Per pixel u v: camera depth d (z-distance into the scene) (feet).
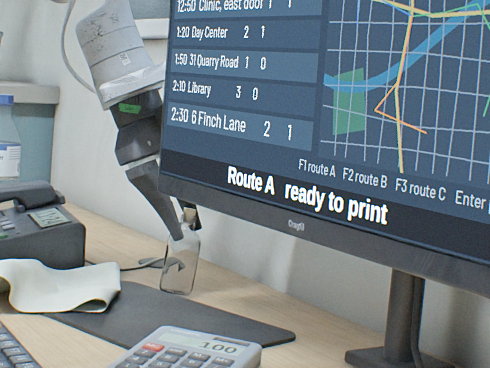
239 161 2.845
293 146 2.601
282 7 2.665
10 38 6.991
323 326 3.290
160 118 3.540
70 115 5.865
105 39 3.518
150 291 3.586
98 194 5.446
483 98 1.983
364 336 3.188
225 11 2.941
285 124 2.637
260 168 2.743
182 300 3.481
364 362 2.788
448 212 2.067
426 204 2.130
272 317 3.373
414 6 2.182
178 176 3.183
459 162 2.042
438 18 2.110
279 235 3.821
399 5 2.229
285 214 2.630
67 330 3.018
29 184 4.131
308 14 2.554
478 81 1.997
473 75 2.011
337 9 2.442
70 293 3.362
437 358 2.835
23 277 3.282
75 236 3.707
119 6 3.551
